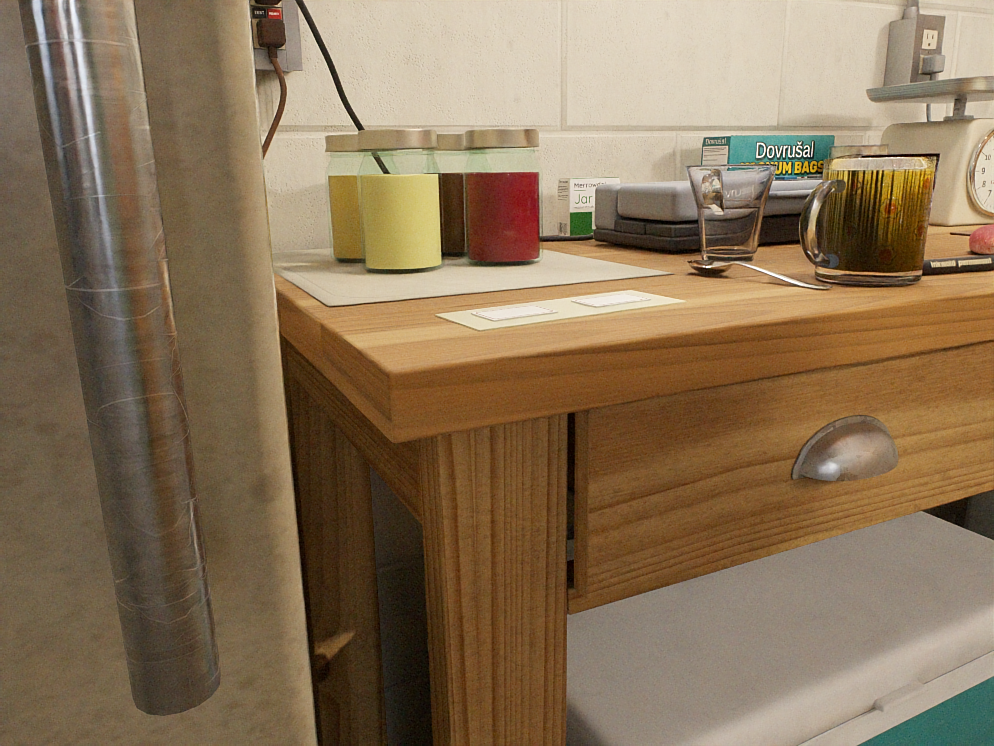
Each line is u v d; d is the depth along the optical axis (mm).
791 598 911
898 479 616
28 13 155
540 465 490
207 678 201
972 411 638
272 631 269
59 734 246
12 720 239
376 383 411
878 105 1327
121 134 164
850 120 1307
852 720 786
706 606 898
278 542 264
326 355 513
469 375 409
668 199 819
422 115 994
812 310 519
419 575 1147
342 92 814
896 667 805
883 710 788
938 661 840
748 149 1106
